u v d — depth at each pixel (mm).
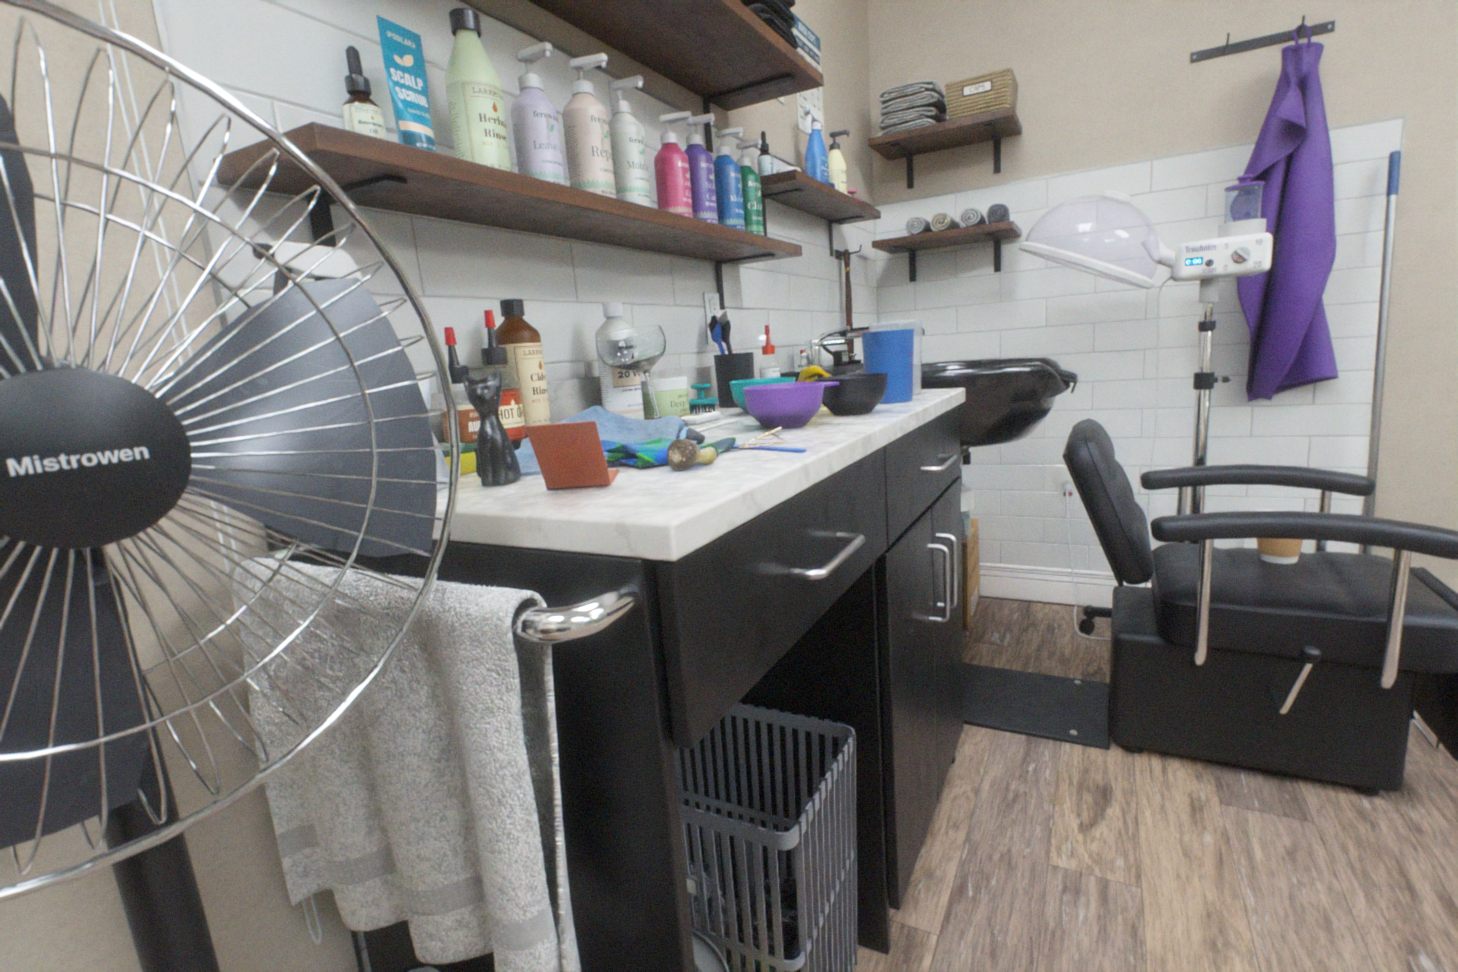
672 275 1408
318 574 574
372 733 534
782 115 1856
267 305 361
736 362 1399
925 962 1138
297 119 751
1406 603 1345
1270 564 1601
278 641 618
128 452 314
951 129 2206
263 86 721
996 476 2588
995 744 1725
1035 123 2298
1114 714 1637
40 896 583
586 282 1175
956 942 1171
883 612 1037
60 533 297
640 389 1141
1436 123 1867
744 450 807
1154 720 1594
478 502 612
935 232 2279
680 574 515
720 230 1235
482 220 942
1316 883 1236
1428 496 2031
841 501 830
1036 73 2268
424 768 539
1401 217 1936
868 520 928
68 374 297
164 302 650
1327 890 1219
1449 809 1390
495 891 511
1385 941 1114
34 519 291
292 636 378
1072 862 1327
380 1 833
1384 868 1258
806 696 1125
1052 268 2363
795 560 709
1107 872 1296
